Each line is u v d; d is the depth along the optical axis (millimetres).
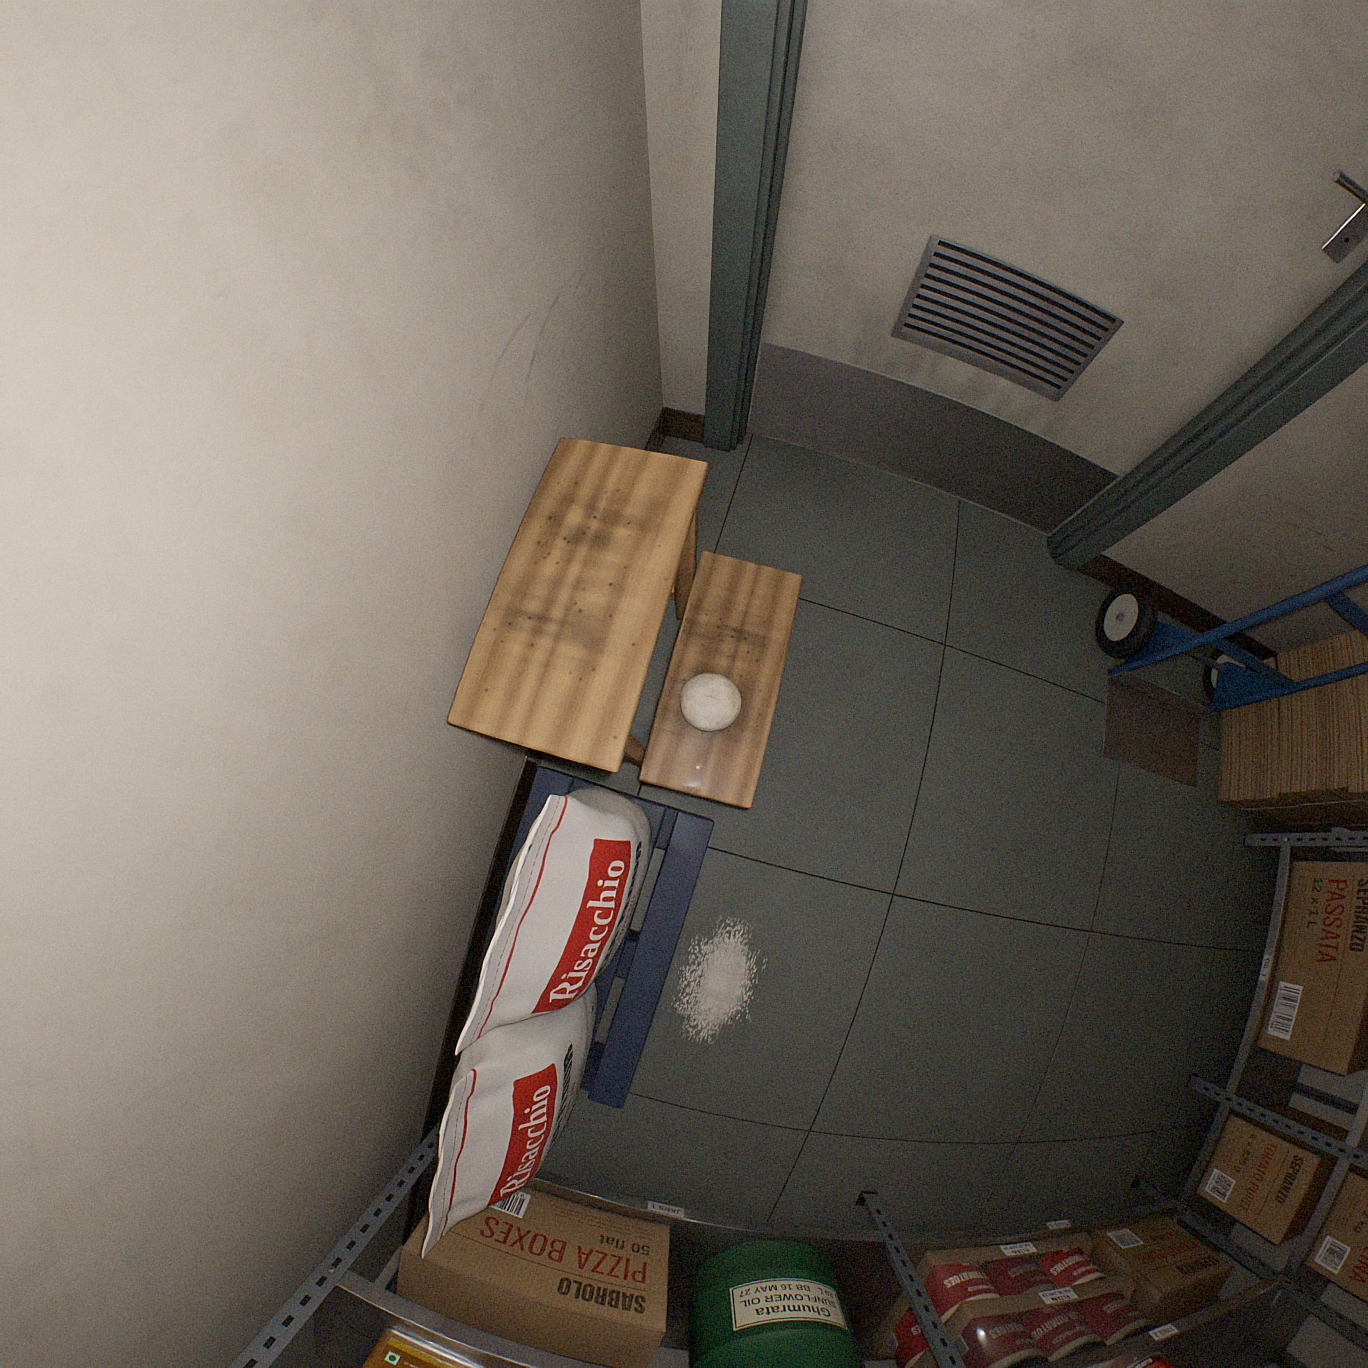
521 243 370
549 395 558
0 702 105
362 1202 480
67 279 76
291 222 166
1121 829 939
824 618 1051
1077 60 215
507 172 298
